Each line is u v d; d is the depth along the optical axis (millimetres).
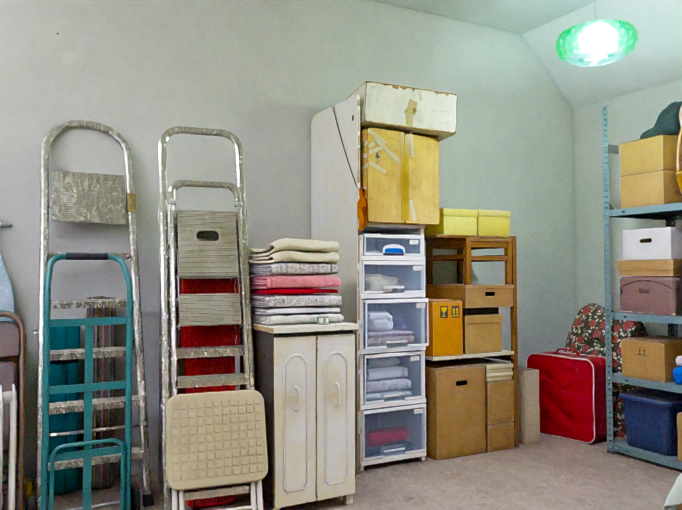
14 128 3134
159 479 3214
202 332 2950
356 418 3358
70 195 3112
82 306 2988
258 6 3757
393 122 3448
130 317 2681
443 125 3531
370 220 3388
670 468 3447
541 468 3444
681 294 3408
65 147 3240
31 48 3181
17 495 2738
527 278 4687
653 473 3361
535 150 4764
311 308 2953
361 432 3395
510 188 4637
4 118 3115
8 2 3140
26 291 3137
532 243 4721
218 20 3640
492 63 4593
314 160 3836
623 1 4041
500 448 3792
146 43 3446
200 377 2714
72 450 3073
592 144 4802
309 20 3912
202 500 2866
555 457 3649
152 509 2854
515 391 3866
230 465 2574
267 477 2786
